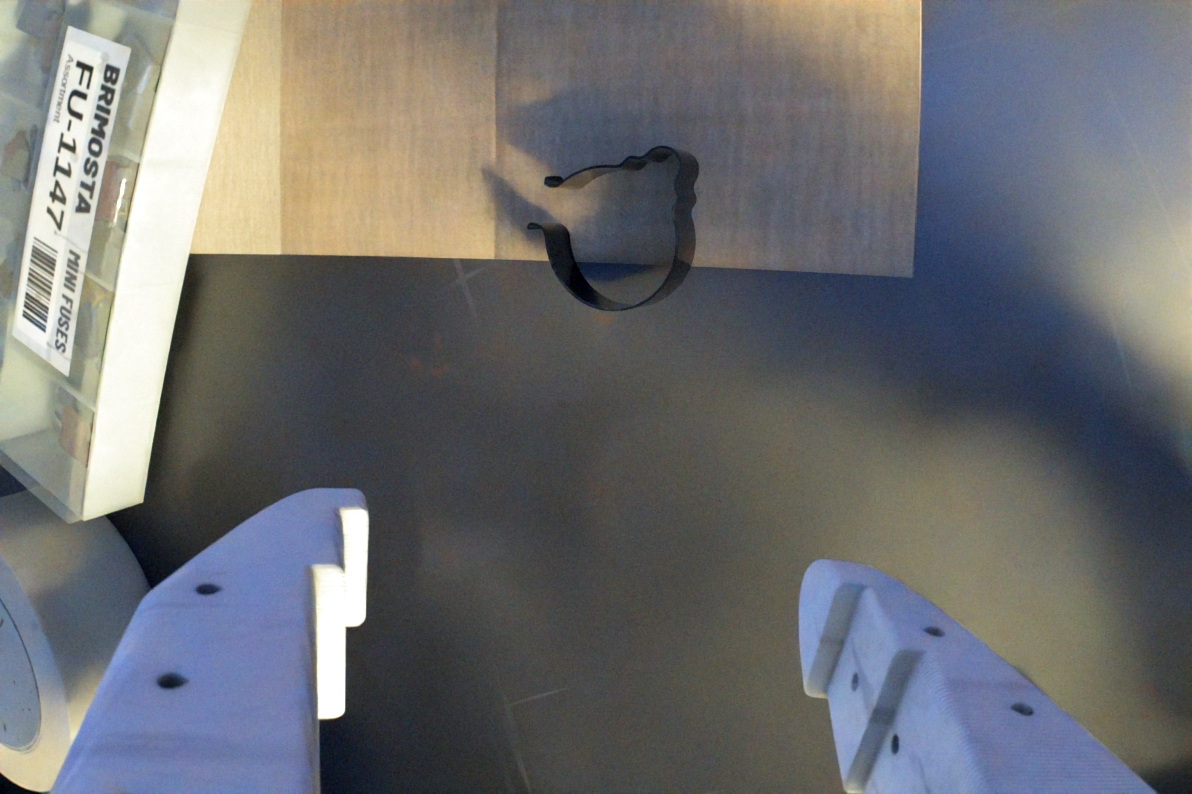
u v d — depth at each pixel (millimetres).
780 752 234
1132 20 173
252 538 64
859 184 200
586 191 227
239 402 292
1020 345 195
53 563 300
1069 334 190
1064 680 201
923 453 207
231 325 288
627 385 235
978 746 51
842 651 73
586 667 254
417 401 263
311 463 283
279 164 265
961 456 204
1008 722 54
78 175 256
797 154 204
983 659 61
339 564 63
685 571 237
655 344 230
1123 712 195
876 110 196
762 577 228
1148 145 176
